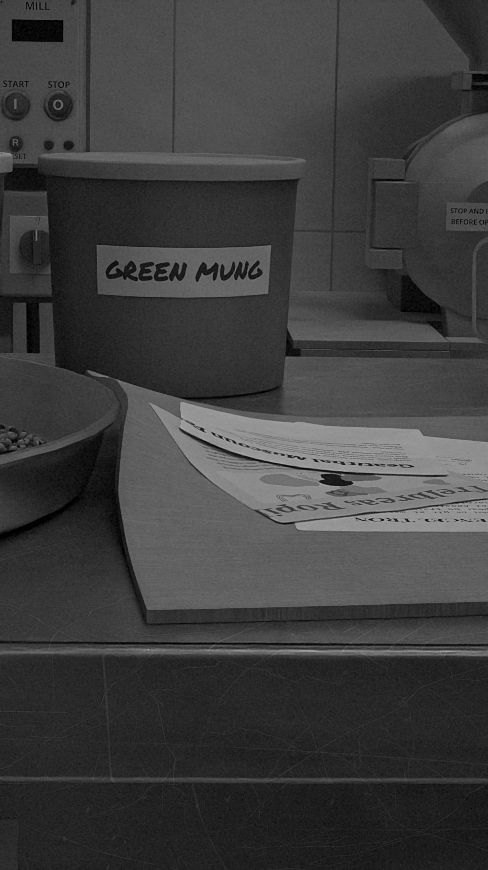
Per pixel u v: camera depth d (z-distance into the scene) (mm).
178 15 2708
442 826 525
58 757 484
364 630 497
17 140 2156
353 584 529
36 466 589
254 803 521
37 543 587
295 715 484
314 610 506
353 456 709
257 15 2713
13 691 480
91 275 866
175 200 846
